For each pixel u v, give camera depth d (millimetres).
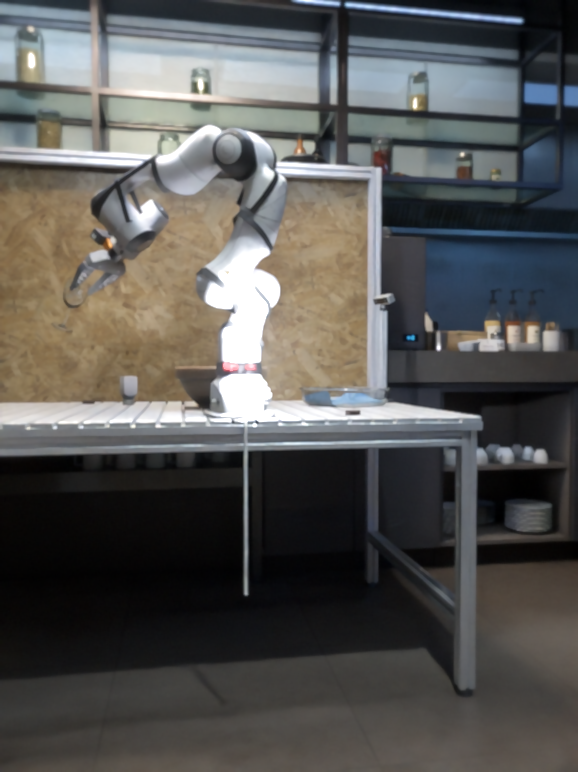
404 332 2824
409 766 1379
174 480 2476
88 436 1481
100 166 2316
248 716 1575
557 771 1365
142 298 2365
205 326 2406
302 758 1407
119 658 1890
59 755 1420
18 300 2295
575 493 2787
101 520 2639
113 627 2116
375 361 2487
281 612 2243
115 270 1942
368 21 3726
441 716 1576
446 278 6056
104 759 1405
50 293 2312
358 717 1571
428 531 2679
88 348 2339
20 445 1476
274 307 2446
